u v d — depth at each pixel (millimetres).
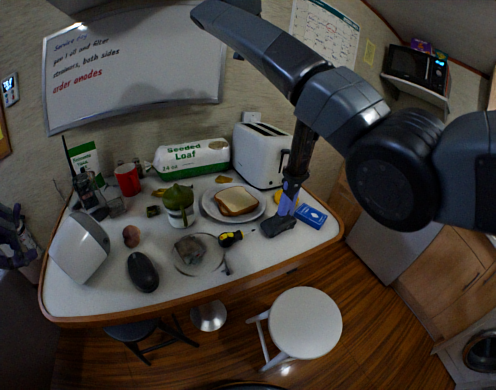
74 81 303
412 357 578
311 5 470
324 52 680
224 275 360
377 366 616
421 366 477
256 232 472
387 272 1049
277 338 484
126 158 613
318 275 1187
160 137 640
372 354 695
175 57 465
